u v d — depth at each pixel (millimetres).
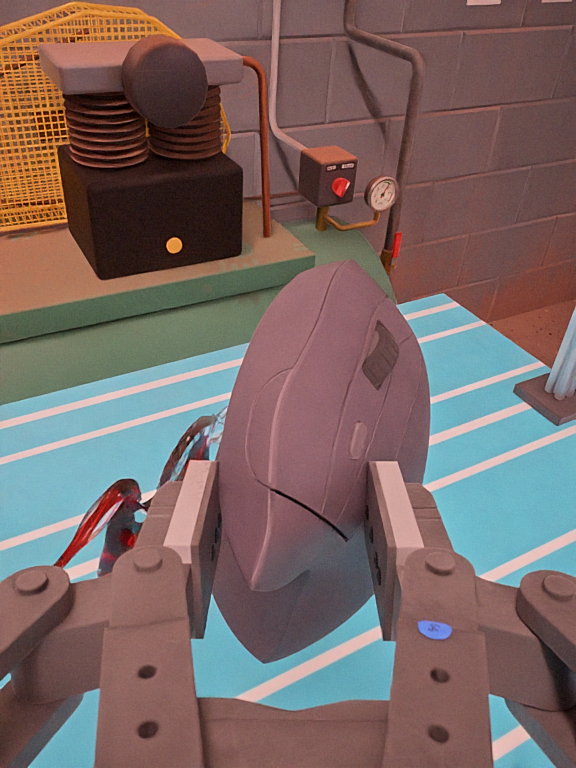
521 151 2078
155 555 116
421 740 77
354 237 1441
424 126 1848
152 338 1199
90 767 372
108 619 111
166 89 994
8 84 1246
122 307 1159
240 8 1440
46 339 1135
